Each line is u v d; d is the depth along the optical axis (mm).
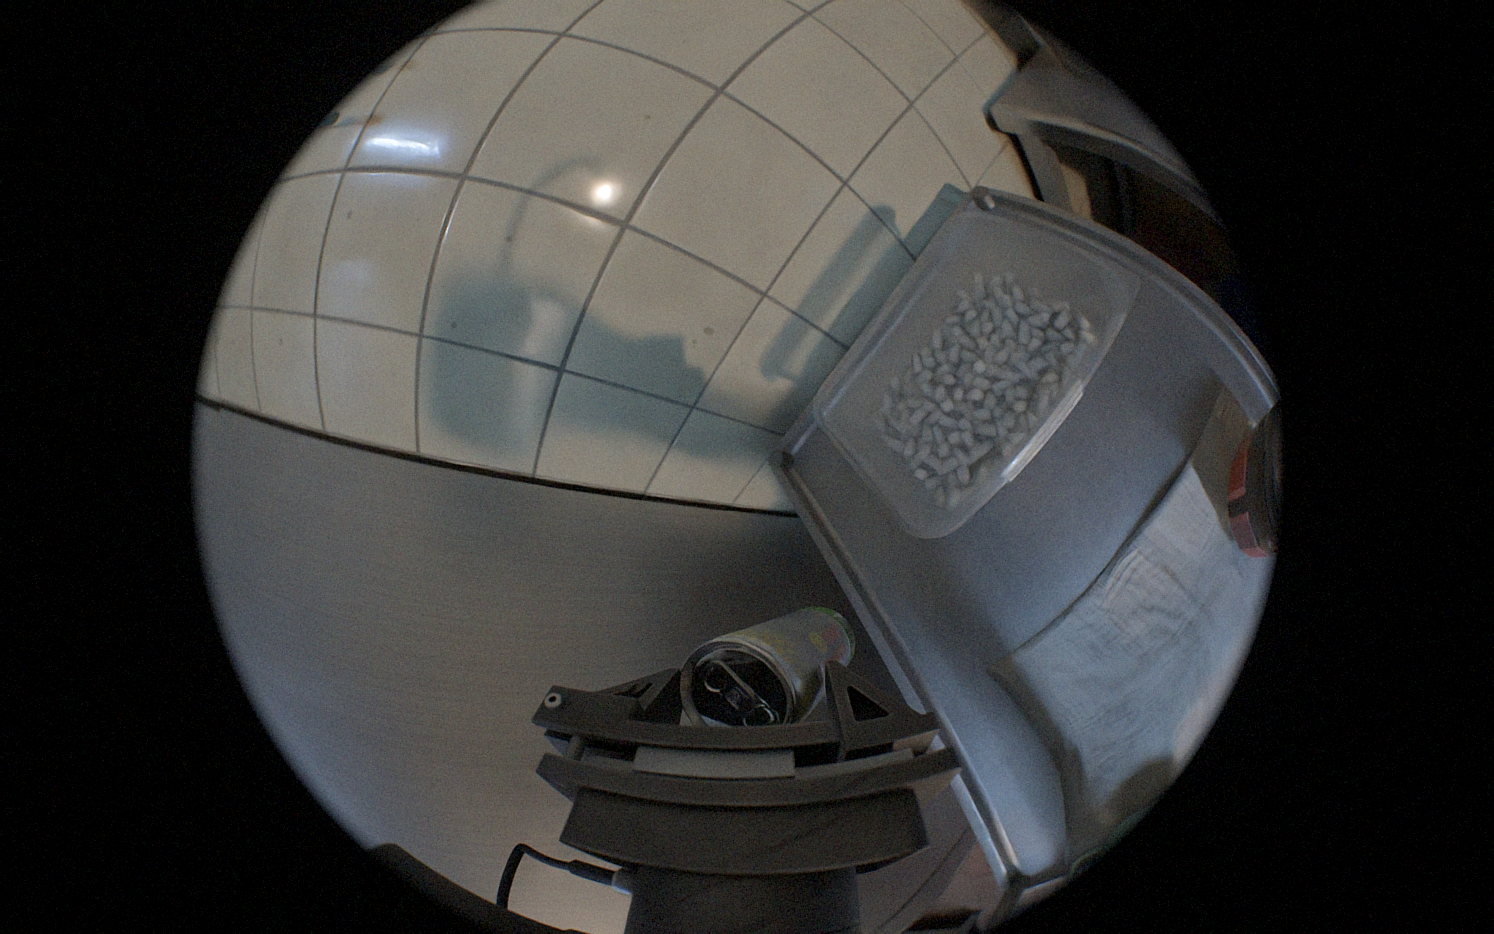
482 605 215
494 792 101
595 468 389
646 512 422
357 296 132
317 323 112
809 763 62
